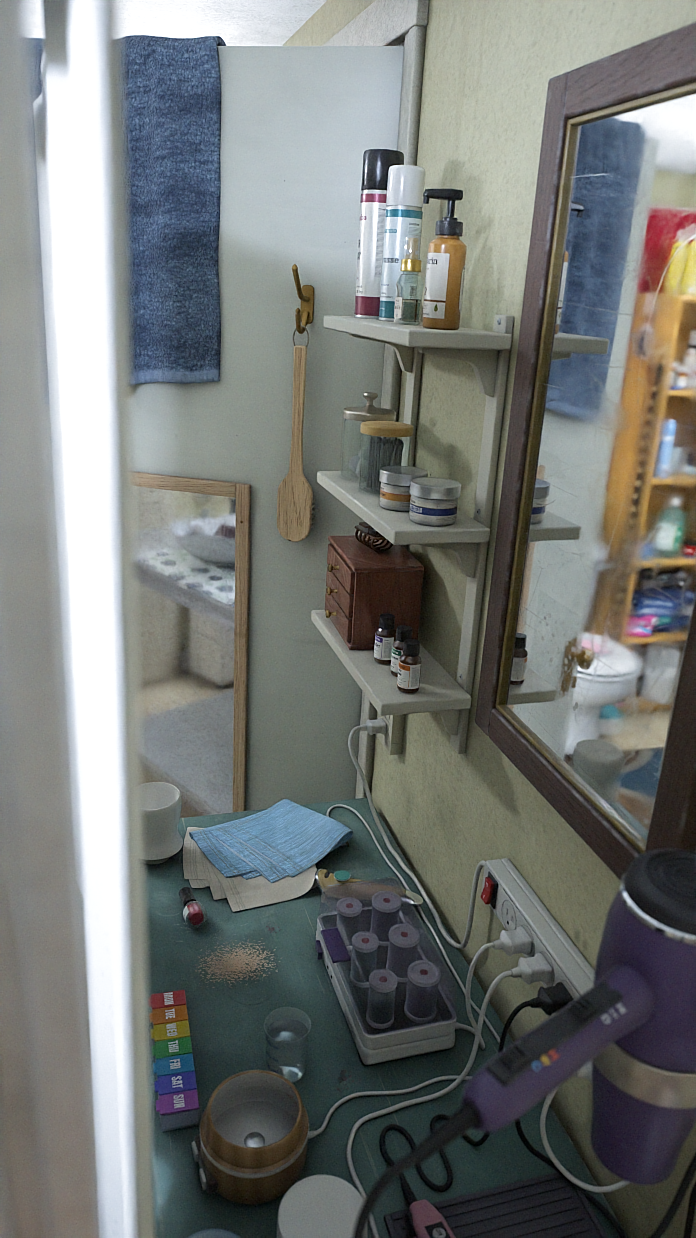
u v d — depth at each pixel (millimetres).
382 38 1377
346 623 1337
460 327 1161
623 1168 662
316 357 1511
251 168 1438
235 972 1219
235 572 1666
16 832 213
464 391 1207
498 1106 518
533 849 1088
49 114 480
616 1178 949
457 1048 1118
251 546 1655
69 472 541
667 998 584
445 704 1197
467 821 1273
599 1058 636
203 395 1583
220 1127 962
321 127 1393
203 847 1460
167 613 1739
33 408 182
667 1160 655
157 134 1435
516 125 1034
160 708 1815
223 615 1710
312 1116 1015
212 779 1841
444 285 1039
